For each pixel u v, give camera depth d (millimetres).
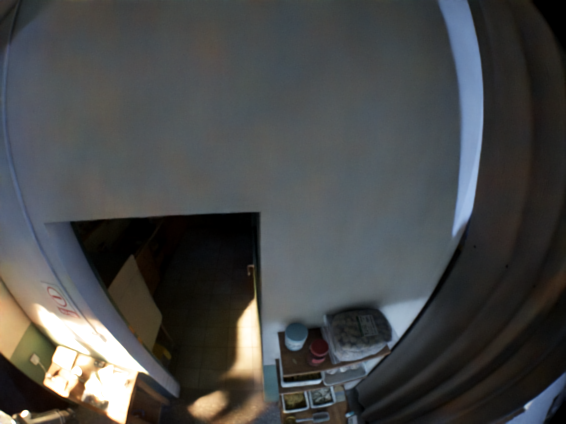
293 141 471
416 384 732
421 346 816
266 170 503
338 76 394
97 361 1033
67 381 785
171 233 3652
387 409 938
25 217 472
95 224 2049
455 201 582
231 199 534
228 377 1801
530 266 260
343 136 469
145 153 455
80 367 947
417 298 852
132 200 512
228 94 408
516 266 326
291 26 330
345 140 474
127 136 427
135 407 1172
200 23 312
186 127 436
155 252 3078
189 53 349
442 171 521
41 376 758
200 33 326
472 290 548
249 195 532
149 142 443
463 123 434
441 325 701
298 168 505
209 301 2795
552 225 168
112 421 1051
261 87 405
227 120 438
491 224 446
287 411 895
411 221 608
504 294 362
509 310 334
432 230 638
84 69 309
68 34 229
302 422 867
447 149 483
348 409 903
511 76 169
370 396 1224
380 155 495
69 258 660
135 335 1144
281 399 1025
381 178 528
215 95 407
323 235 608
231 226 4764
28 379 893
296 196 542
